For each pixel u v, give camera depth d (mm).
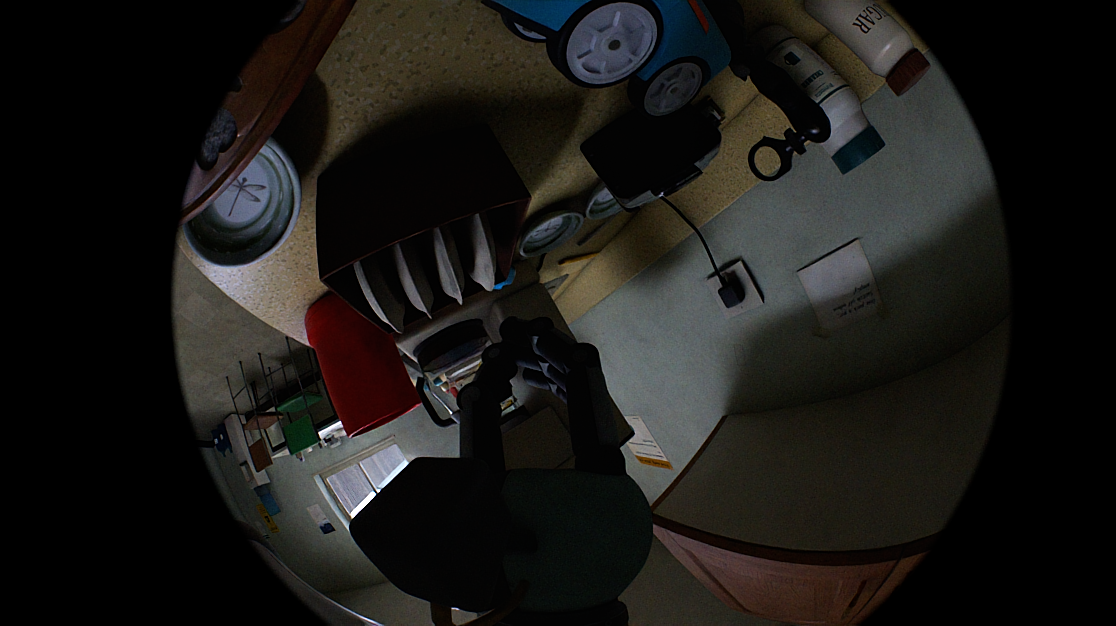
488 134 136
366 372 171
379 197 95
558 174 247
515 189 130
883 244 196
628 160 199
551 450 303
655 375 688
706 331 509
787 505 205
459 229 152
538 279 394
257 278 75
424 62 72
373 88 65
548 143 194
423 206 105
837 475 181
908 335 182
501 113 138
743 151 301
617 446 89
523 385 401
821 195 252
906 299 179
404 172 105
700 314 506
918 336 164
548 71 122
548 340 131
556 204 305
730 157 321
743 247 386
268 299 96
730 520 247
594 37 59
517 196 129
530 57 105
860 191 200
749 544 186
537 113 155
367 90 63
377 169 98
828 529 121
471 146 128
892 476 98
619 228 542
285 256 93
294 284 117
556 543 53
